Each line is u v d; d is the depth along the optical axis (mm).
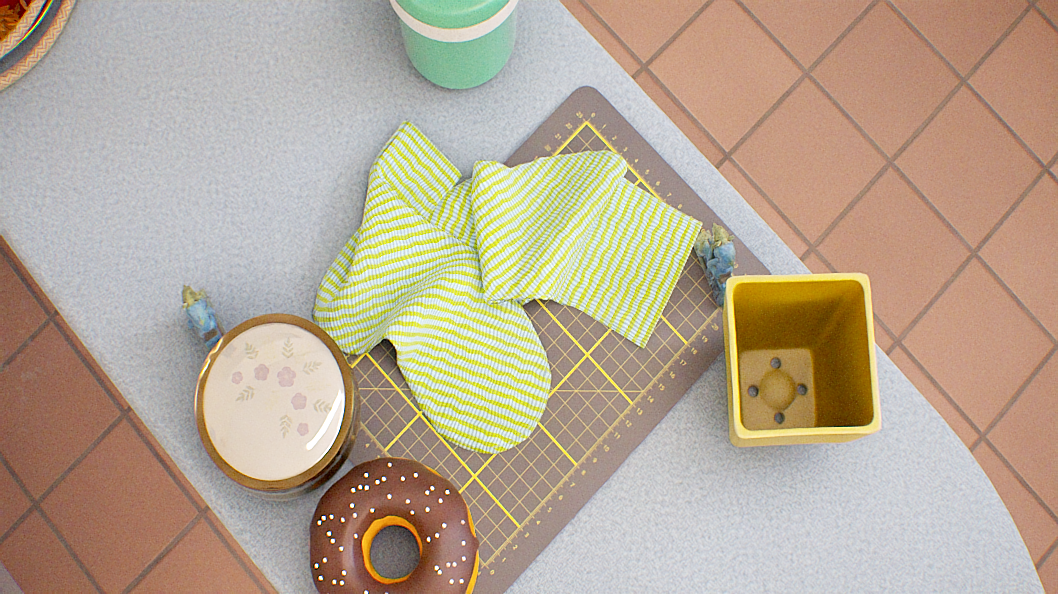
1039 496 1877
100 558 1844
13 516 1854
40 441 1878
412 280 992
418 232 994
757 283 912
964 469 974
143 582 1838
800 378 984
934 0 2043
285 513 962
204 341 989
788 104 2001
